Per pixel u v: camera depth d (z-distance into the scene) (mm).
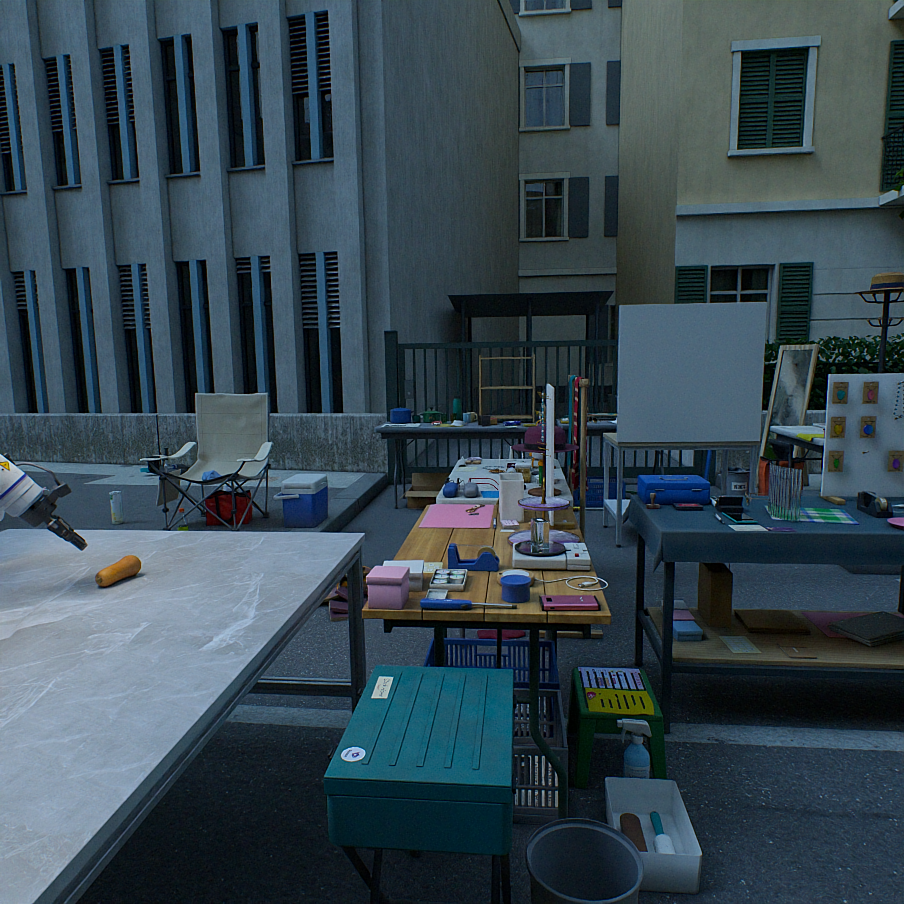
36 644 1410
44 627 1501
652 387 4537
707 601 2653
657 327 4480
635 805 1961
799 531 2225
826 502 2655
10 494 1640
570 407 3633
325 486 5129
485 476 3485
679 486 2631
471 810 1163
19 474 1667
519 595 1666
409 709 1401
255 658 1341
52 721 1104
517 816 1927
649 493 2646
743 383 4497
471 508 2690
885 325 4045
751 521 2329
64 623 1522
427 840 1179
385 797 1179
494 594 1733
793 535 2214
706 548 2246
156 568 1921
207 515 5010
